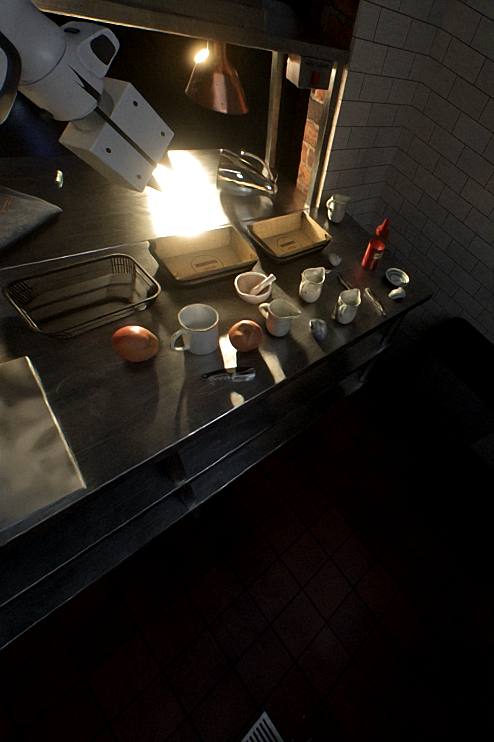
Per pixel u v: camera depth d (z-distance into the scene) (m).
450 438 1.598
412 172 1.421
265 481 1.544
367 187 1.476
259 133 3.528
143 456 0.623
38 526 0.526
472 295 1.490
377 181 1.496
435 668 1.349
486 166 1.215
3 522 0.501
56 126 2.501
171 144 2.868
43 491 0.537
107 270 0.832
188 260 0.934
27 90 0.374
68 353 0.685
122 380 0.690
